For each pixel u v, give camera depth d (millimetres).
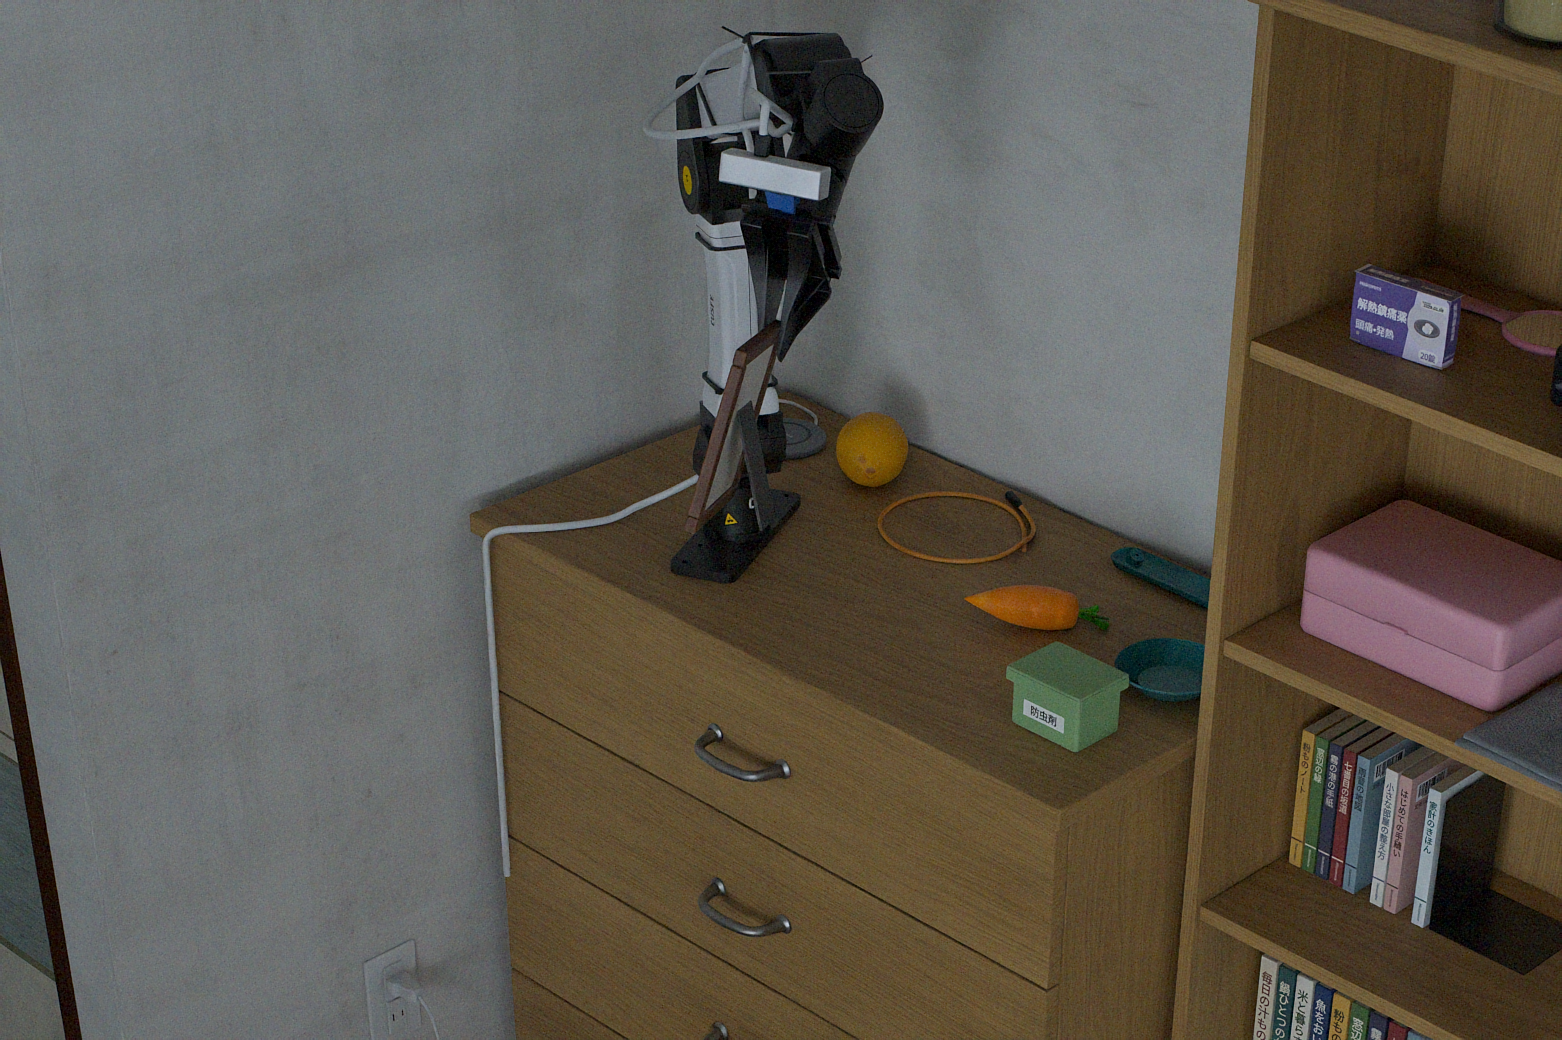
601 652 3099
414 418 3075
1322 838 2940
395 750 3245
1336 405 2731
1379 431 2804
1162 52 2886
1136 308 3040
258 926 3202
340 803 3217
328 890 3256
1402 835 2868
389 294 2985
